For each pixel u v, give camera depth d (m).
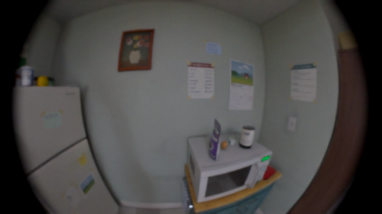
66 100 0.331
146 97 0.645
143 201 0.764
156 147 0.708
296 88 0.505
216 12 0.638
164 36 0.603
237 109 0.790
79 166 0.363
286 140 0.581
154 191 0.766
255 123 0.865
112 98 0.594
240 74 0.752
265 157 0.428
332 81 0.224
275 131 0.708
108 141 0.623
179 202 0.847
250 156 0.434
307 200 0.266
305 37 0.335
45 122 0.177
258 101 0.836
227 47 0.704
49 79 0.241
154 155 0.713
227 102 0.767
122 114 0.625
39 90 0.140
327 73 0.249
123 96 0.610
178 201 0.845
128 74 0.596
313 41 0.286
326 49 0.214
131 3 0.488
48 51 0.275
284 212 0.352
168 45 0.621
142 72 0.615
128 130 0.648
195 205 0.379
